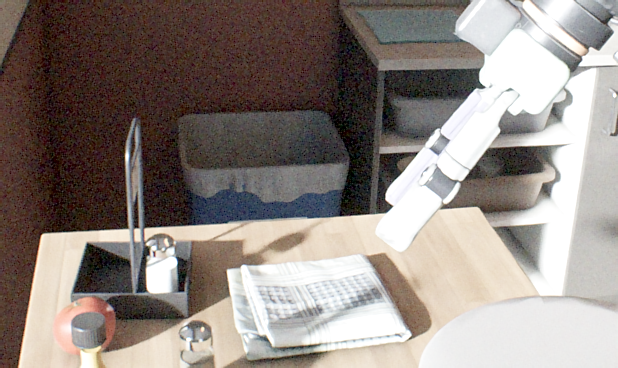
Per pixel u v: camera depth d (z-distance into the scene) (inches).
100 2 99.62
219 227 46.55
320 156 111.57
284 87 110.32
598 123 103.09
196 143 107.02
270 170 95.00
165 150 107.95
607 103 102.58
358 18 103.88
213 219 95.45
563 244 109.06
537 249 116.45
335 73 111.90
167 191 109.76
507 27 16.58
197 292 40.76
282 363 36.63
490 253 46.89
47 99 100.60
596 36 16.33
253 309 38.88
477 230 49.09
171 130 107.37
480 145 16.44
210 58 106.06
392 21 103.37
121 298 37.73
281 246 45.46
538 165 110.14
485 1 16.48
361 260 43.62
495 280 44.45
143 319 38.30
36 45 91.78
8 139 72.16
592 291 111.39
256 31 106.83
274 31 107.56
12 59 75.41
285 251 45.05
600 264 110.31
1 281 65.73
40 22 95.44
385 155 113.71
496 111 16.45
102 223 108.31
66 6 98.48
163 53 103.98
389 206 105.53
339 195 100.02
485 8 16.51
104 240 43.99
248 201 96.00
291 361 36.83
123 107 104.48
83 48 100.66
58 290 39.48
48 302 38.52
